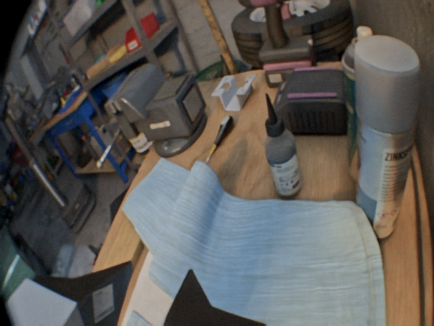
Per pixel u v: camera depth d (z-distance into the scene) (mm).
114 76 1845
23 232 3035
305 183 363
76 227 2080
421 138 312
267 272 301
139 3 1441
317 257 289
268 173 401
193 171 347
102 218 2102
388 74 136
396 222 251
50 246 2263
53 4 1438
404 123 155
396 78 134
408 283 220
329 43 783
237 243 341
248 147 455
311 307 254
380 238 256
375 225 244
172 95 461
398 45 150
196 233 327
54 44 1830
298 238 313
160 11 1469
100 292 89
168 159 528
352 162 317
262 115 497
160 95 478
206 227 341
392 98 146
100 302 87
